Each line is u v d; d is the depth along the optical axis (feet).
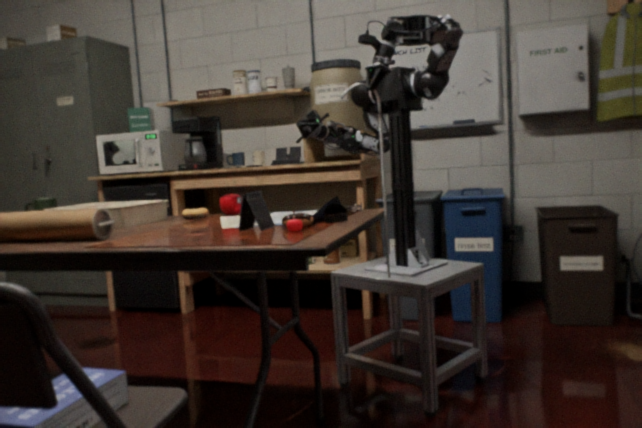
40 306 2.252
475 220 9.153
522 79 9.911
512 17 10.305
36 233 4.742
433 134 10.991
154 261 4.157
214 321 10.473
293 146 11.944
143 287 11.323
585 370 7.130
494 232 9.086
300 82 11.735
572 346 8.003
